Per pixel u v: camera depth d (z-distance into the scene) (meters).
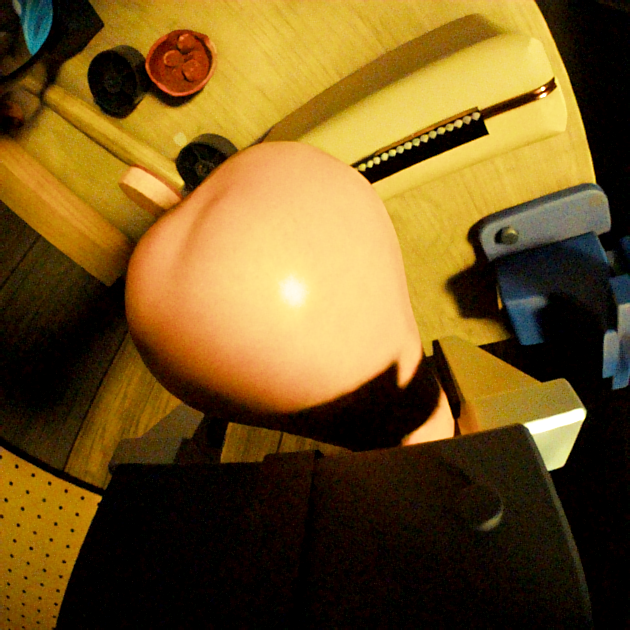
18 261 0.371
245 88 0.237
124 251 0.404
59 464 0.358
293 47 0.205
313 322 0.053
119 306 0.493
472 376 0.076
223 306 0.051
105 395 0.443
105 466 0.412
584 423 0.833
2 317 0.340
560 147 0.217
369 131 0.145
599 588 0.515
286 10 0.182
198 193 0.058
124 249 0.405
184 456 0.074
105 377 0.451
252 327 0.051
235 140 0.279
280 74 0.224
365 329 0.060
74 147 0.300
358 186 0.062
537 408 0.059
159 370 0.060
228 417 0.065
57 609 0.246
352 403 0.069
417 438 0.093
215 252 0.050
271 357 0.054
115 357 0.471
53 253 0.417
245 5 0.180
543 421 0.056
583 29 0.580
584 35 0.595
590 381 0.887
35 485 0.306
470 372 0.078
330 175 0.059
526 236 0.280
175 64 0.205
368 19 0.180
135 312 0.058
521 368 1.083
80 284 0.446
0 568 0.210
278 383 0.057
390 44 0.192
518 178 0.251
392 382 0.075
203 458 0.081
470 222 0.301
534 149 0.226
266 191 0.053
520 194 0.262
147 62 0.192
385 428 0.083
